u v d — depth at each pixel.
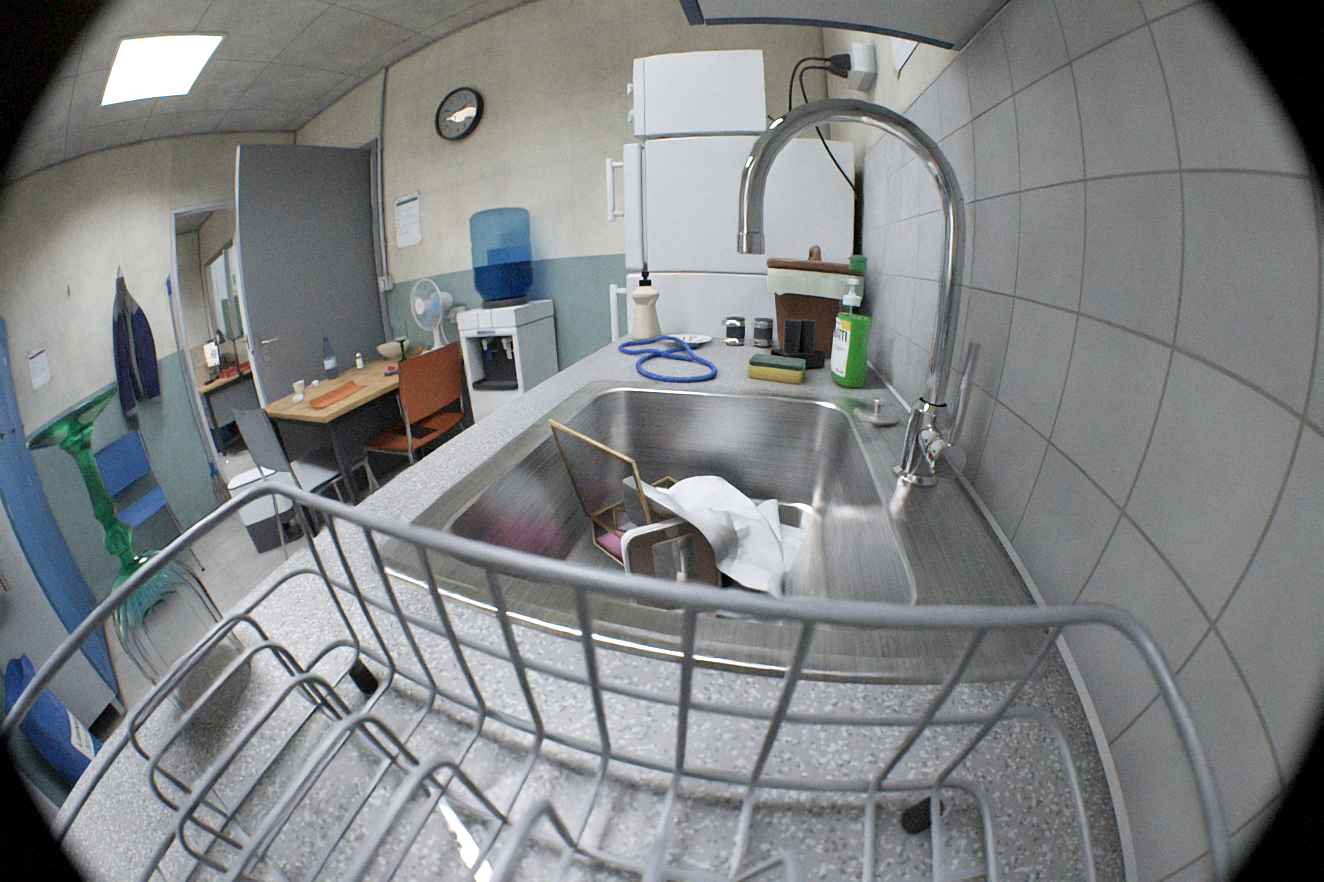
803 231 0.907
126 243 0.717
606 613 0.244
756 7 0.265
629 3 1.109
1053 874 0.055
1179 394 0.093
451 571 0.274
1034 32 0.110
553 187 1.600
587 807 0.120
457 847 0.107
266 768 0.097
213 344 2.598
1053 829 0.076
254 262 1.182
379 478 2.269
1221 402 0.062
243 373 2.583
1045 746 0.119
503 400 1.720
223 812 0.062
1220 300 0.053
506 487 0.415
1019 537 0.255
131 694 0.496
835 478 0.566
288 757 0.122
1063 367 0.206
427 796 0.127
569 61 1.299
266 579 0.241
